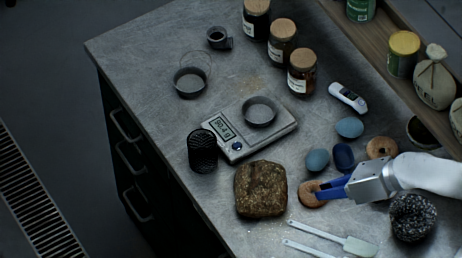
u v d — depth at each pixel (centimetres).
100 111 513.5
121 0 547.6
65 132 508.0
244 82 402.4
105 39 414.2
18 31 539.1
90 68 526.5
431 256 364.2
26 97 518.7
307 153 386.0
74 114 513.0
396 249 365.8
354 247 365.4
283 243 367.2
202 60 408.0
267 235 369.7
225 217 373.7
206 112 396.0
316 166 378.1
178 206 407.7
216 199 377.4
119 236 479.3
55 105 515.9
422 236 363.7
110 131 443.7
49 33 538.0
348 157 384.0
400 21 376.3
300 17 417.3
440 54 351.5
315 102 397.1
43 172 497.1
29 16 543.8
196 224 398.2
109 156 500.6
